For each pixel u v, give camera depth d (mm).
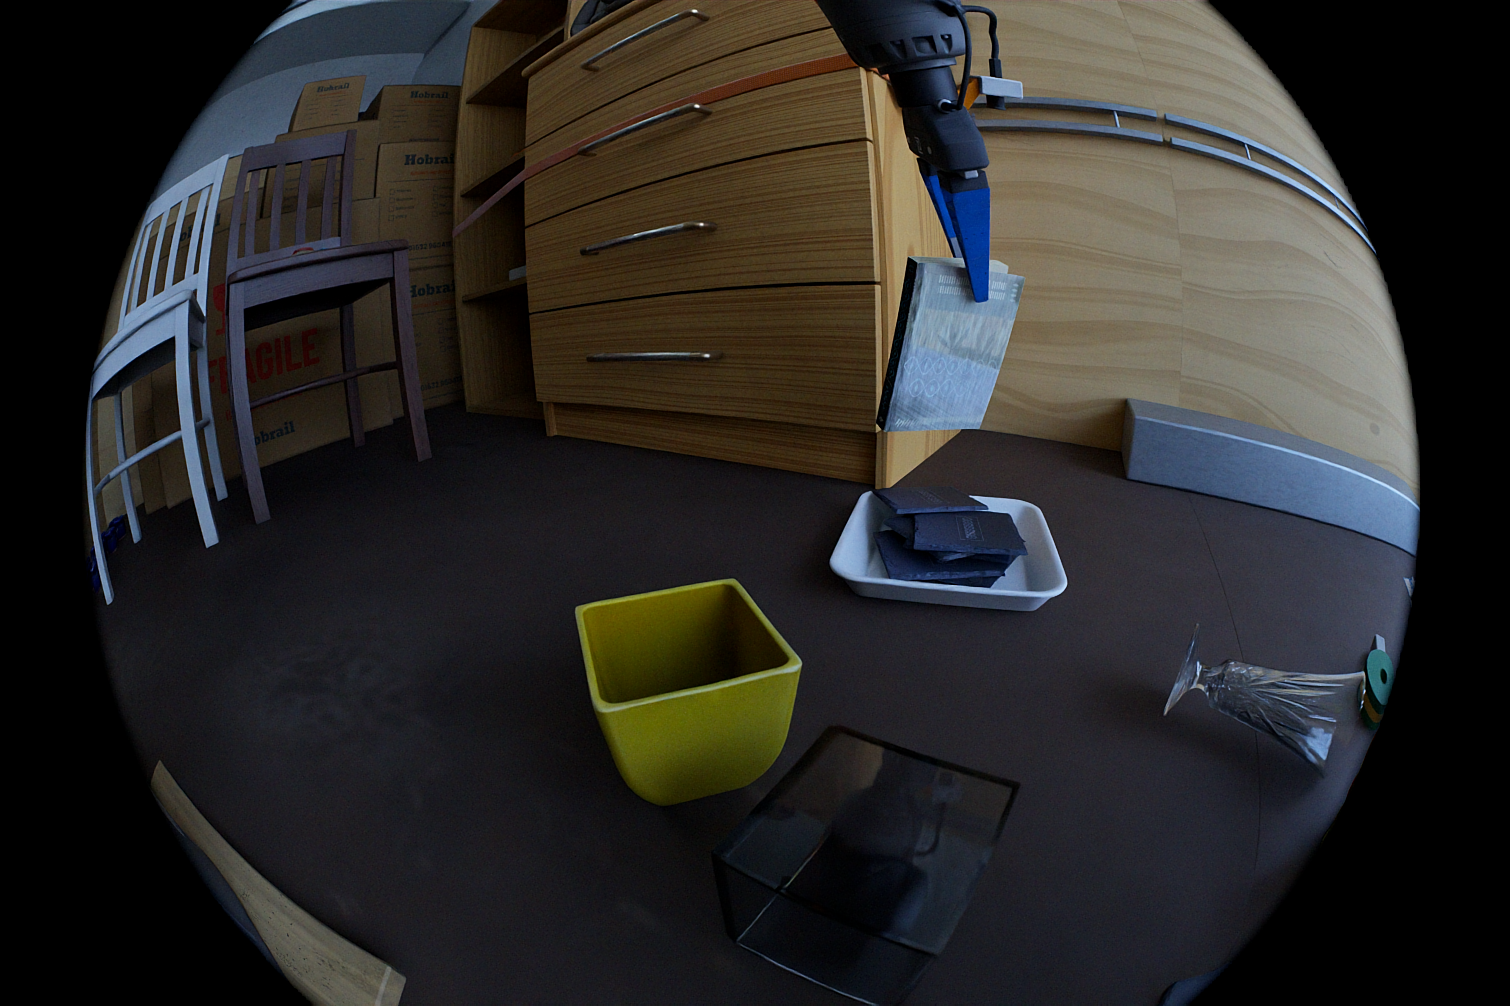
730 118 612
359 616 408
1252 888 91
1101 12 495
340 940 105
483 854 201
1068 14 547
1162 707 258
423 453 965
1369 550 324
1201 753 208
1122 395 797
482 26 1080
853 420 656
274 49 737
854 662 357
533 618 421
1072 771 233
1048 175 744
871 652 367
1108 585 414
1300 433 561
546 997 129
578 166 794
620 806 243
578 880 195
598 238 814
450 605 437
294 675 308
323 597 435
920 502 525
